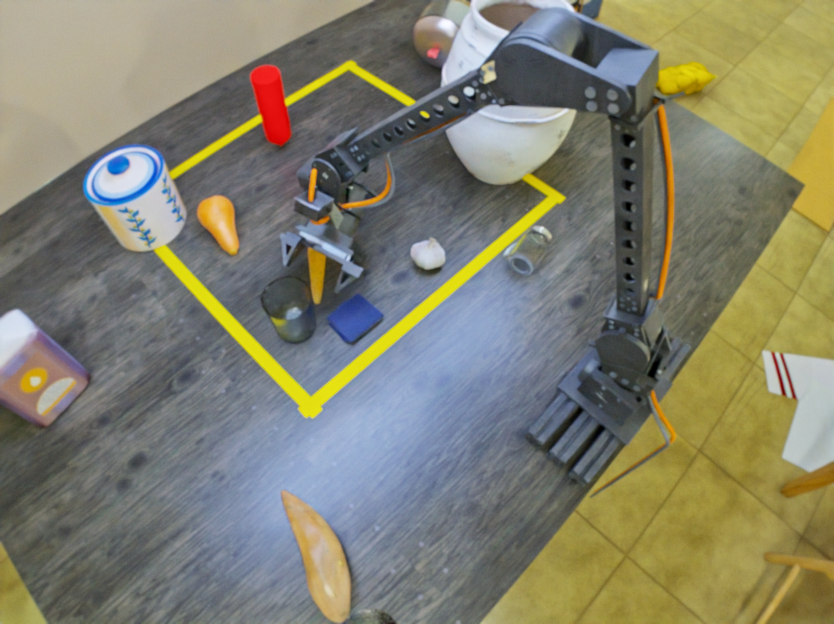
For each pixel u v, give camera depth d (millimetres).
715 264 1014
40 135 999
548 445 824
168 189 937
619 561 1545
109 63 1019
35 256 976
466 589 716
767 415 1793
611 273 993
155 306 927
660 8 3166
